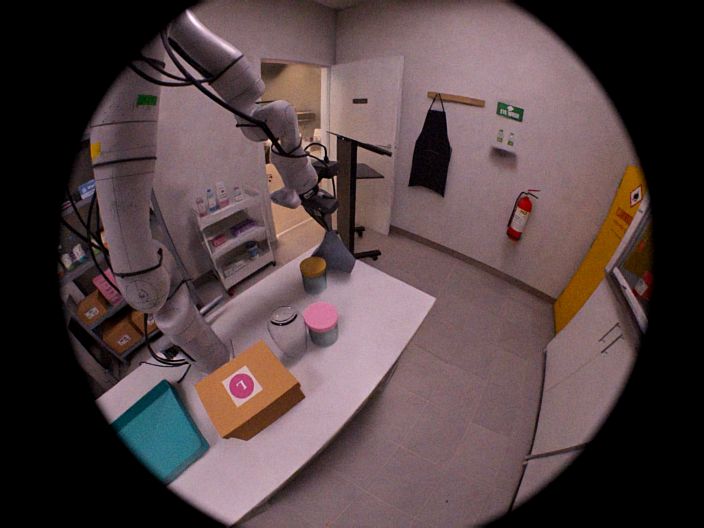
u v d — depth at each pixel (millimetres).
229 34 849
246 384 287
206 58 148
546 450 475
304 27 1259
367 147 1475
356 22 1357
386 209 2338
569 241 1272
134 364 902
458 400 1017
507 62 914
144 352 1019
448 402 1016
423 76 1435
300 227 2641
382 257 2193
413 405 1025
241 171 1694
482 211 1795
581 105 700
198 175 1356
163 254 238
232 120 1367
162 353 344
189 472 172
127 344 875
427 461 724
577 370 640
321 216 523
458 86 1311
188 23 102
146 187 158
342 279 674
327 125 2274
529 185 1366
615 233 743
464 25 899
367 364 446
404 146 1978
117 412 195
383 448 812
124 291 167
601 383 411
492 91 1155
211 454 222
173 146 1057
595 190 923
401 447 811
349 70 1679
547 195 1282
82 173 509
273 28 1068
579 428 380
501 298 1719
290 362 437
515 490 441
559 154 1045
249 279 1852
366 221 2618
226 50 156
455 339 1403
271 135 302
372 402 1052
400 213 2429
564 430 461
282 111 282
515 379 1056
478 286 1861
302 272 571
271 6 887
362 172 1712
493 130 1349
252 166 1766
